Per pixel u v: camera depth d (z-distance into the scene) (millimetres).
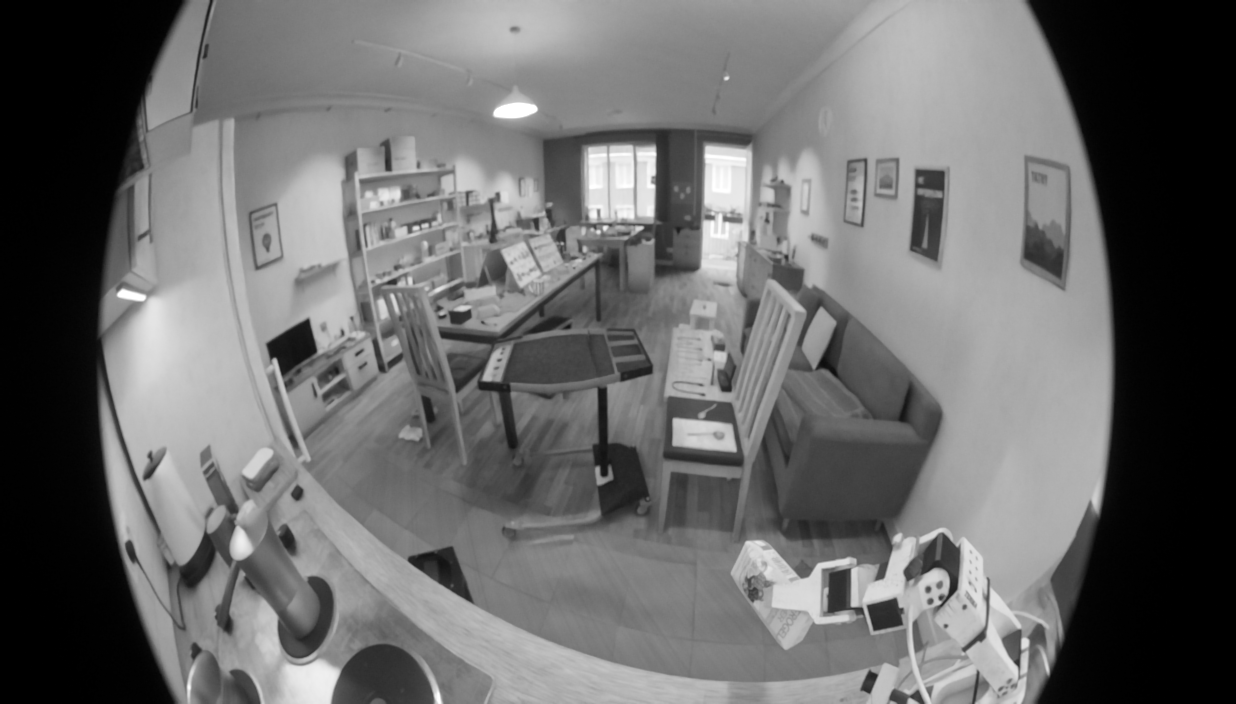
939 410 890
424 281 3725
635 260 4985
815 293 2142
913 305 1194
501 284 2678
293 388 1805
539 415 2412
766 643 971
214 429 355
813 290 2197
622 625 1131
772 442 1691
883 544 1167
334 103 1934
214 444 350
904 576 122
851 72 1526
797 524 1443
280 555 223
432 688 250
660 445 2098
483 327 1798
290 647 198
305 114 1635
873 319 1666
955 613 74
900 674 187
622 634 1098
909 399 1078
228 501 293
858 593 152
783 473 1434
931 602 96
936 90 665
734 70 2872
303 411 1921
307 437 1978
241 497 376
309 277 2135
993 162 404
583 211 7331
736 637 1025
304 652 207
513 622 1124
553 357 1478
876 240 1586
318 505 451
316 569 331
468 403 2547
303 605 239
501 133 5197
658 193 6587
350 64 1576
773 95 3350
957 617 72
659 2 1769
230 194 346
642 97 4343
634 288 5153
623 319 4138
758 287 3839
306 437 1970
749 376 1419
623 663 994
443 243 3843
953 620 75
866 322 1765
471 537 1476
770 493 1660
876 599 132
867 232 1703
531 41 2353
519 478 1858
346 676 215
